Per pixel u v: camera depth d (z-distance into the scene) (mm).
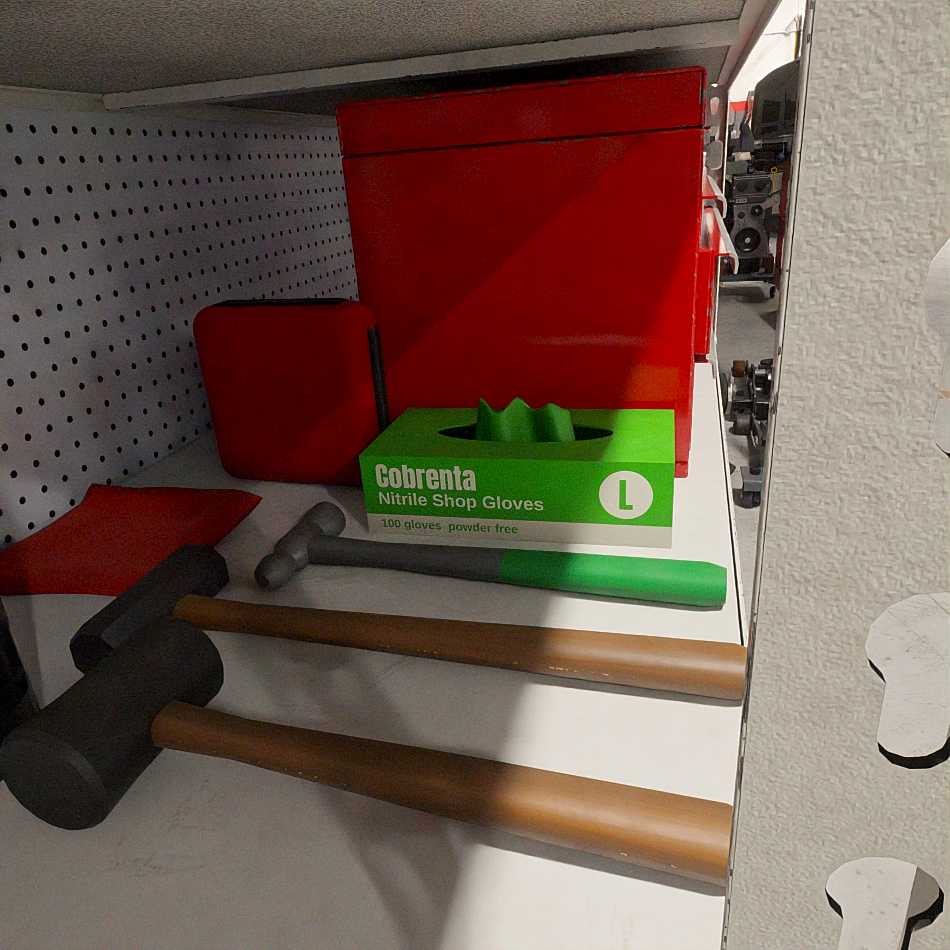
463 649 430
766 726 89
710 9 509
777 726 88
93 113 723
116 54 509
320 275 1186
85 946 297
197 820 353
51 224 681
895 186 64
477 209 635
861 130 63
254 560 591
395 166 639
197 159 878
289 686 441
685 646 408
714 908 294
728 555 547
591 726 392
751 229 4727
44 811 350
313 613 465
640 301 629
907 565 77
